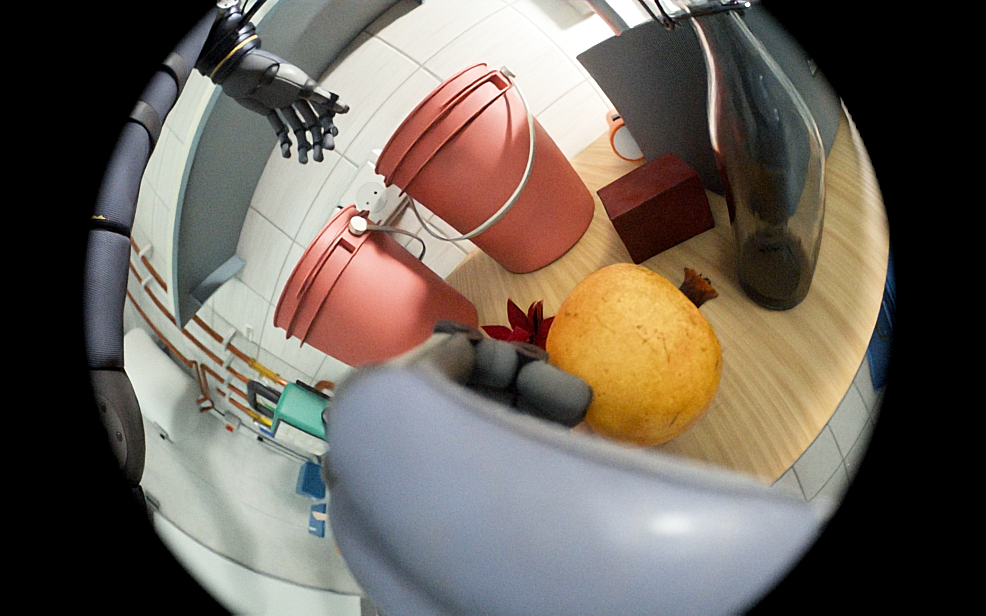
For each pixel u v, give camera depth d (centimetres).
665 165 13.4
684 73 7.0
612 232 21.8
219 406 68.2
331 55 20.0
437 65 26.8
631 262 18.3
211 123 9.9
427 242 44.7
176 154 15.9
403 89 28.4
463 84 14.9
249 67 6.7
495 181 19.7
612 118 25.4
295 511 77.7
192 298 24.1
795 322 6.2
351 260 20.1
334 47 18.6
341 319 20.1
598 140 35.4
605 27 22.3
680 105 9.9
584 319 8.4
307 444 23.9
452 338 5.5
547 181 20.8
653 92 11.1
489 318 29.2
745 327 9.0
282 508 72.7
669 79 8.6
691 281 8.7
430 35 23.0
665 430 6.4
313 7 7.6
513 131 18.0
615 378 7.0
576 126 35.3
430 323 24.9
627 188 15.5
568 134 36.1
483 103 16.1
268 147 26.0
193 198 14.5
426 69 26.9
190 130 8.2
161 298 32.8
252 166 25.2
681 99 9.3
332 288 19.1
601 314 7.9
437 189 20.7
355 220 19.6
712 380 6.0
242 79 7.2
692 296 8.6
